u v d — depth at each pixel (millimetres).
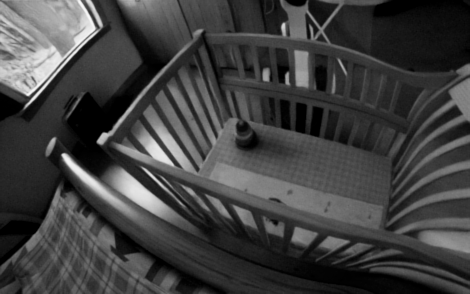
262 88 909
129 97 2212
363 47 1542
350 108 756
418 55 1692
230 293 428
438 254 225
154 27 1863
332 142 925
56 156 838
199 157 1564
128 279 486
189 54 778
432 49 1697
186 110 1886
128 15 1789
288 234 468
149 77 2398
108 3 1582
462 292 314
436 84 437
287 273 989
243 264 454
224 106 1122
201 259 465
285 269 1008
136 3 1601
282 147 974
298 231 747
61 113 1628
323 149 916
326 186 819
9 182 1211
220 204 887
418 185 469
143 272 525
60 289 492
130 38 2156
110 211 593
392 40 1976
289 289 377
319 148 925
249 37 718
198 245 500
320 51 627
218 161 1012
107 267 520
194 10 1531
